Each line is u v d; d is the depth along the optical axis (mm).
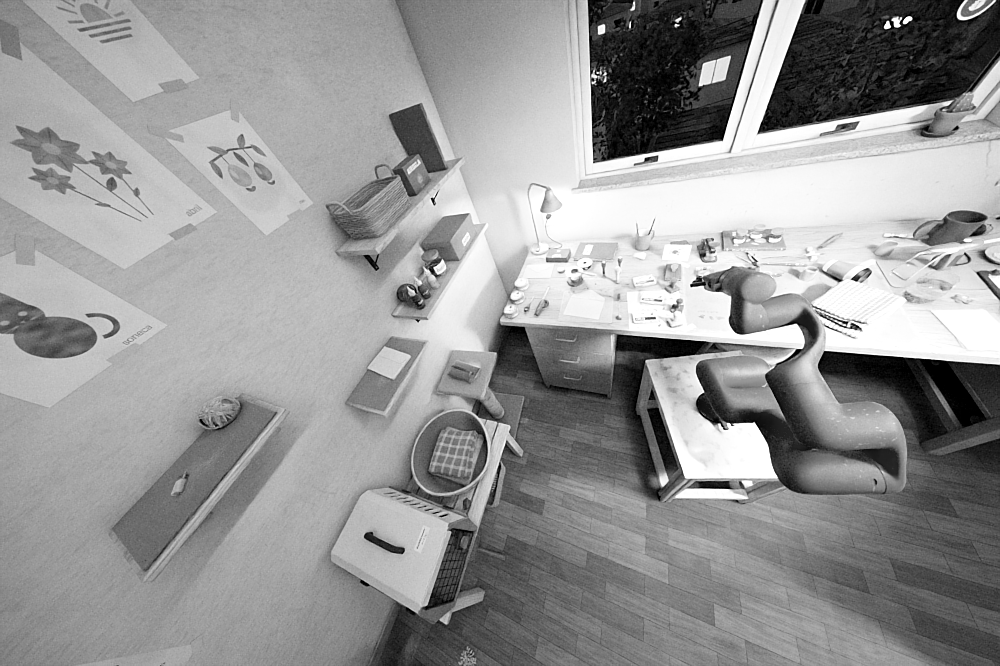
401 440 1254
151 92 541
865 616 947
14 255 434
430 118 1252
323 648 983
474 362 1414
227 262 664
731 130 1081
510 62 1066
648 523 1264
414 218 1213
